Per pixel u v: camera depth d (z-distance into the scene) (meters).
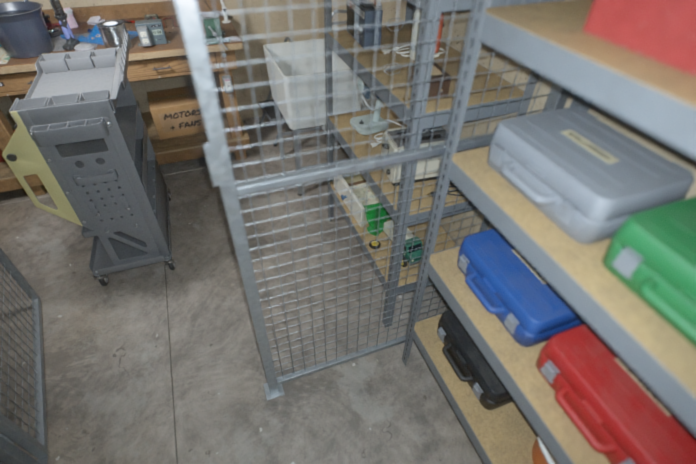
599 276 0.829
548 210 0.950
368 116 2.125
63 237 2.519
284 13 3.255
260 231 2.588
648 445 0.868
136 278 2.284
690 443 0.873
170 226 2.429
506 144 1.031
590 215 0.844
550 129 1.027
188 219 2.663
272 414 1.737
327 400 1.786
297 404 1.771
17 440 1.447
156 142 2.990
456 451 1.640
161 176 2.577
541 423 1.033
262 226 2.624
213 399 1.781
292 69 2.809
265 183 1.076
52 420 1.705
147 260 2.178
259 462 1.599
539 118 1.070
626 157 0.930
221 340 1.999
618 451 0.915
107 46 2.370
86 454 1.611
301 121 2.485
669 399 0.686
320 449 1.637
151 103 2.928
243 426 1.699
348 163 1.150
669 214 0.783
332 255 2.441
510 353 1.166
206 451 1.625
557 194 0.914
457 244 2.109
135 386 1.820
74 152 1.916
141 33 2.382
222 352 1.951
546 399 1.067
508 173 0.988
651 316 0.757
